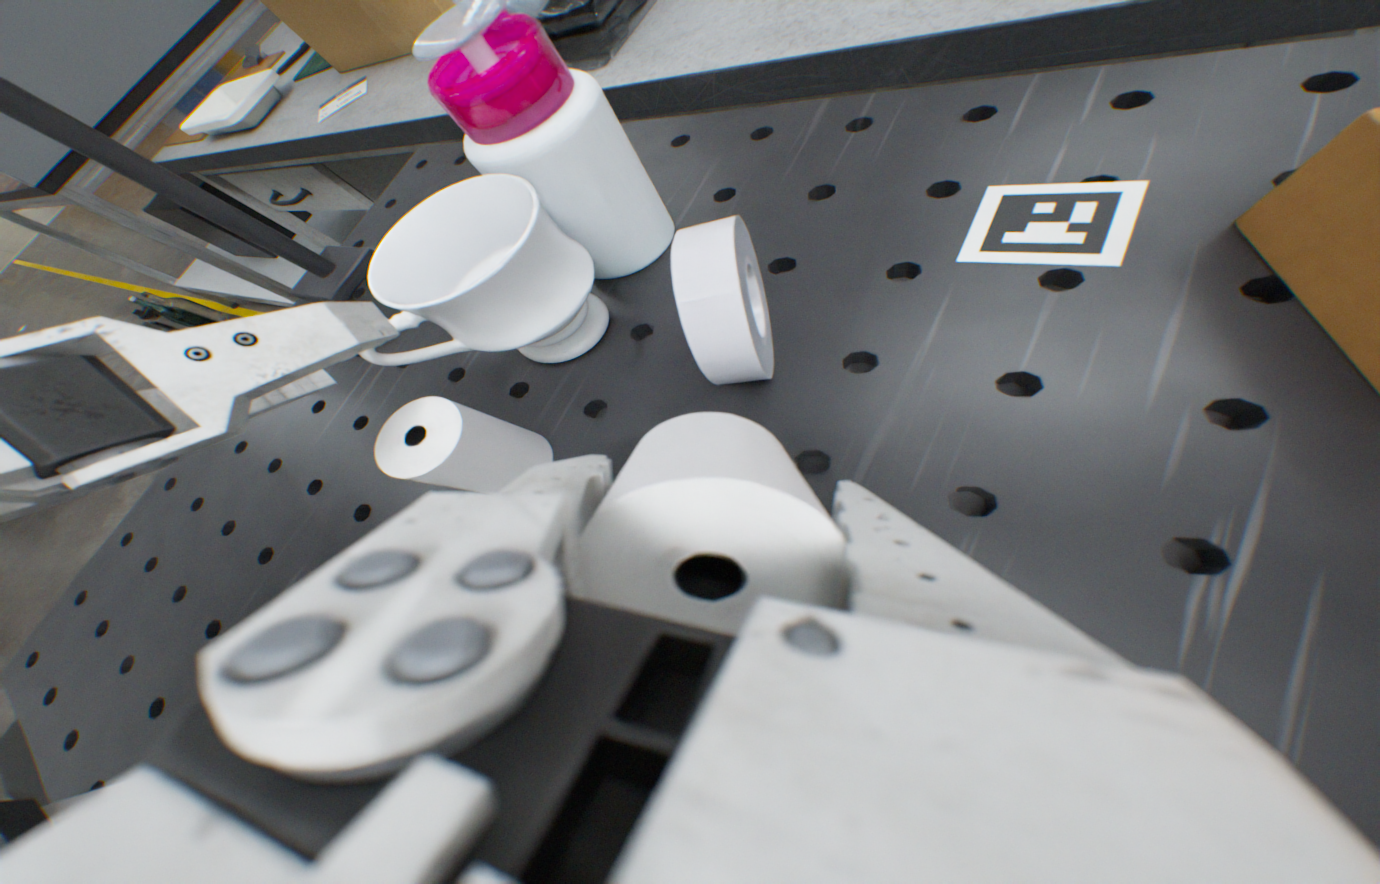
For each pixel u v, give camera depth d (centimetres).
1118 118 17.8
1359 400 12.2
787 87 37.3
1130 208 16.3
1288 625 11.1
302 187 95.2
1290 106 15.7
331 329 13.2
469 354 26.5
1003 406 15.2
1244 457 12.5
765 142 24.5
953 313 17.1
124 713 25.0
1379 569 10.9
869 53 32.8
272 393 17.3
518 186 17.4
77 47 95.6
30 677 29.7
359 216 157.6
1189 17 25.7
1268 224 13.8
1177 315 14.5
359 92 68.6
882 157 21.2
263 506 27.9
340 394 29.7
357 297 34.6
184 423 15.3
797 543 6.5
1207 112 16.6
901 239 19.2
